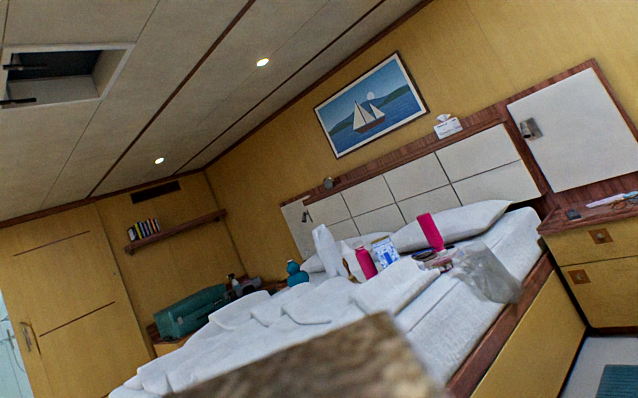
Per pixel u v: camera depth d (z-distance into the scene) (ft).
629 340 6.000
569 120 7.102
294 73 9.760
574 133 7.088
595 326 6.296
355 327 1.717
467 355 4.590
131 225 13.862
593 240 6.083
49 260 11.948
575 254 6.291
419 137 9.373
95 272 12.533
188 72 7.268
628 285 5.891
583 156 7.065
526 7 7.363
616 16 6.516
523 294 5.745
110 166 10.876
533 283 6.031
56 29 4.679
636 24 6.368
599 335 6.415
